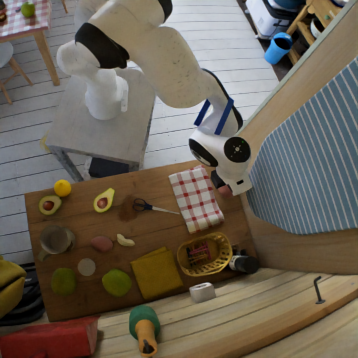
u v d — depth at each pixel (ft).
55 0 7.593
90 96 3.092
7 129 6.047
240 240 3.327
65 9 7.292
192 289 2.483
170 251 3.100
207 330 1.614
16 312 2.627
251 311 1.756
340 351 0.838
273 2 7.036
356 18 1.270
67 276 2.601
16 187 5.693
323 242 2.048
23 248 5.331
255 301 1.963
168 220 3.248
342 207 1.633
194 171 3.469
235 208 3.444
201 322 1.810
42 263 2.823
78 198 3.131
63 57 2.277
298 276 2.276
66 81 6.725
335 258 1.918
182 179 3.406
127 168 5.474
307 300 1.597
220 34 8.203
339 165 1.602
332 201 1.722
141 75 3.777
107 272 2.937
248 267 2.593
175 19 8.079
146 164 6.431
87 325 1.598
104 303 2.821
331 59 1.586
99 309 2.789
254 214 2.953
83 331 1.514
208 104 2.380
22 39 6.911
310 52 1.764
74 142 3.306
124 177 3.311
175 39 1.444
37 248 2.862
